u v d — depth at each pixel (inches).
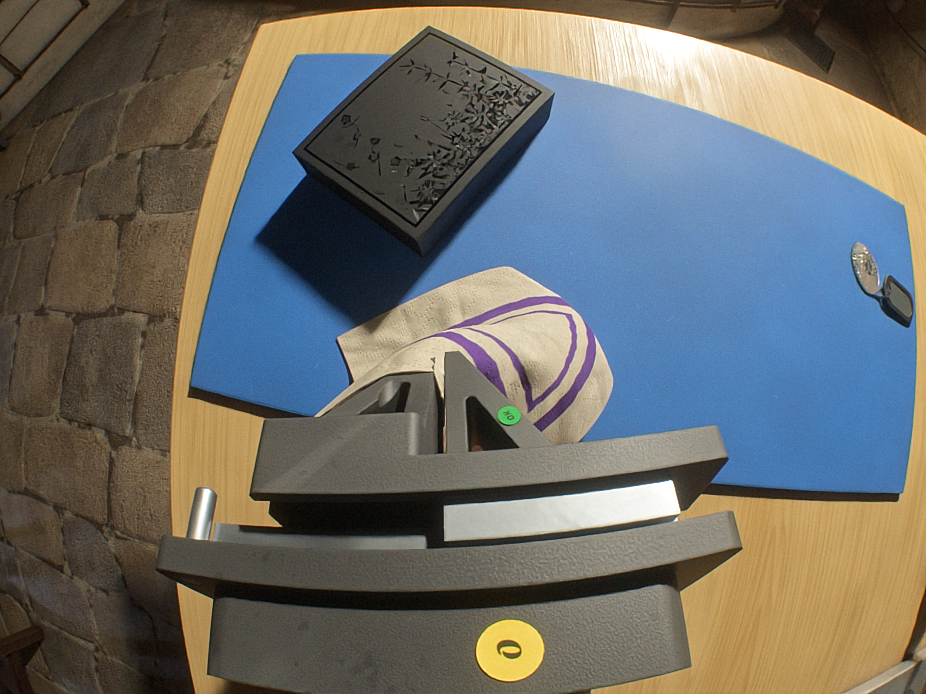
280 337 10.39
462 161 9.56
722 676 9.14
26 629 32.96
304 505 3.34
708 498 9.85
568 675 2.23
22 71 39.64
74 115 44.71
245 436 10.29
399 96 9.84
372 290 10.47
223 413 10.37
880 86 42.72
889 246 10.35
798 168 10.69
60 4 36.51
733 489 9.85
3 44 32.10
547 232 10.54
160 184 42.14
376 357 10.18
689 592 9.56
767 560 9.56
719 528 2.58
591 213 10.58
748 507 9.77
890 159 10.92
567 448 3.10
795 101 11.18
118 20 47.45
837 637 9.02
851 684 8.64
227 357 10.37
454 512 2.96
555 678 2.22
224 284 10.60
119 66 45.43
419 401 4.06
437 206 9.44
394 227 10.00
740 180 10.65
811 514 9.65
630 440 3.09
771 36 43.42
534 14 11.63
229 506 10.08
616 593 2.54
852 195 10.57
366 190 9.54
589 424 8.78
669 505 2.84
